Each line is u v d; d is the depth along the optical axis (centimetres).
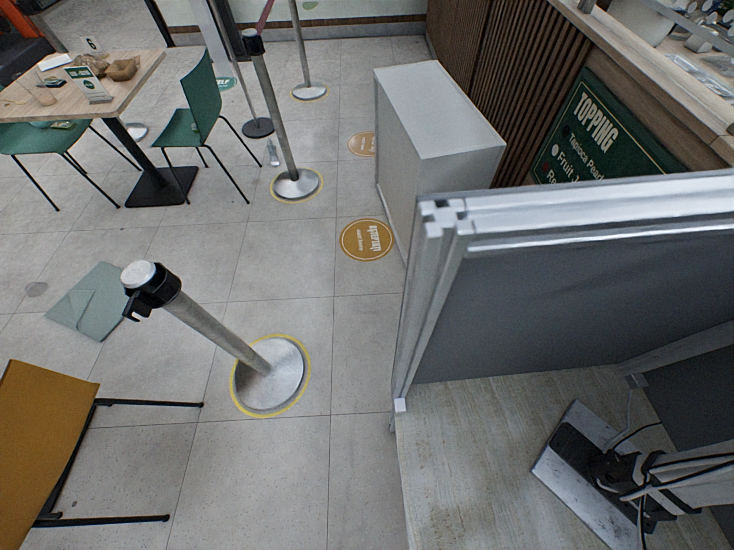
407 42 347.1
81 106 140.4
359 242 184.2
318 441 125.7
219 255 181.6
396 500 114.2
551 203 18.9
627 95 89.0
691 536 55.4
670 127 77.0
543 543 55.4
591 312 40.0
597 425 64.5
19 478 68.6
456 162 114.1
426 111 126.5
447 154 110.1
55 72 161.2
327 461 121.7
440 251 20.2
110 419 132.5
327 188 212.3
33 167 234.3
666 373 63.6
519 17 144.5
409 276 25.5
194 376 141.9
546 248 19.9
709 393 55.8
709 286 36.0
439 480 61.1
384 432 126.9
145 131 254.3
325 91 286.6
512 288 31.4
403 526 109.9
